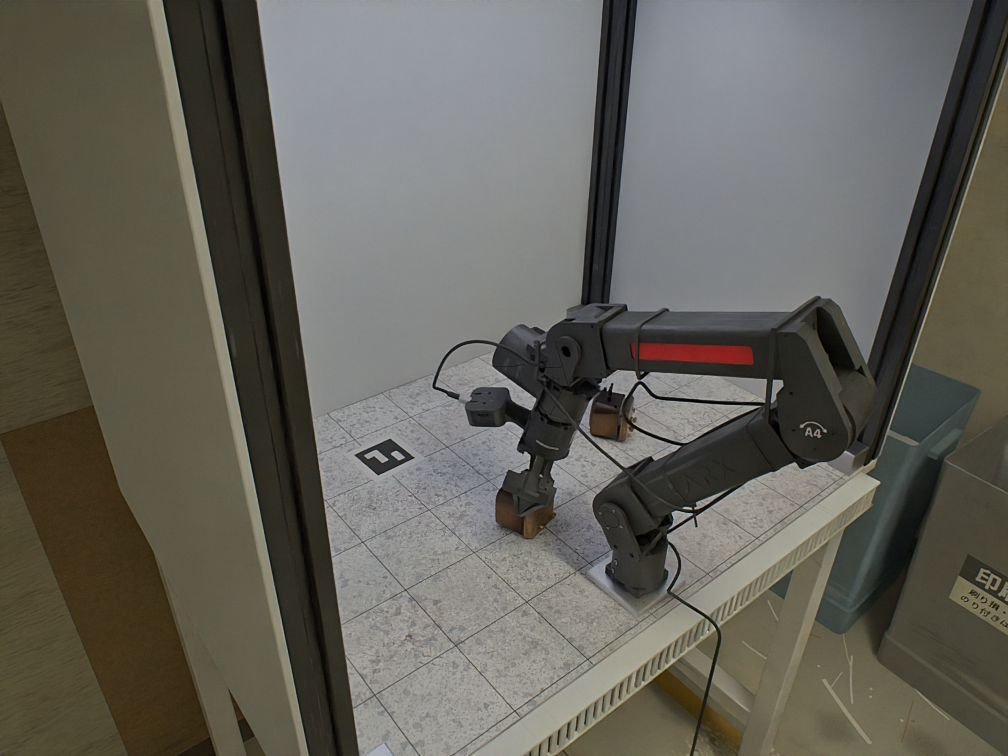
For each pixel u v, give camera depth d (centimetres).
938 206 89.7
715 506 100.9
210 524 54.3
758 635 186.4
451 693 75.7
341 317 113.7
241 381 39.1
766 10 103.1
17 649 118.9
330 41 95.3
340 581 88.7
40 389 105.0
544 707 74.8
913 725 165.0
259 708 63.5
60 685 126.5
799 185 107.4
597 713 77.5
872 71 94.6
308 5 91.8
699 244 124.9
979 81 82.2
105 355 71.5
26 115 65.1
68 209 62.1
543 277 137.7
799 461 65.5
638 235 135.0
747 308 121.2
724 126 114.1
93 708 132.7
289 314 39.2
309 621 50.8
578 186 133.8
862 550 172.7
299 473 44.0
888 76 93.3
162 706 141.9
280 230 37.0
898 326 98.2
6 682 120.0
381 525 97.1
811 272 110.2
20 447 106.1
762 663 179.2
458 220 120.1
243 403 39.7
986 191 167.9
